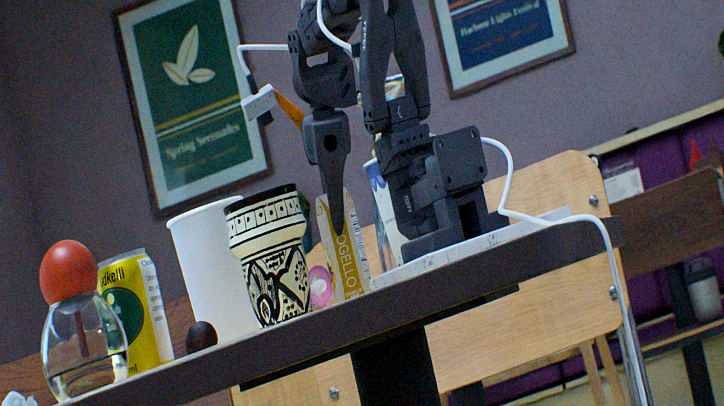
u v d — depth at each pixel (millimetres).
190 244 2205
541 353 2701
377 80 1962
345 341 1580
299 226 2060
